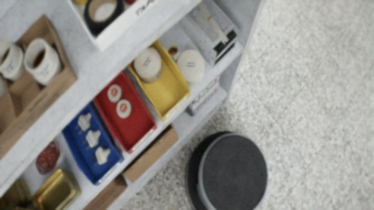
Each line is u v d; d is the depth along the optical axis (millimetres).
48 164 625
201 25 672
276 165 1233
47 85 276
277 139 1270
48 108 291
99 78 303
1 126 283
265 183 809
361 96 1332
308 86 1351
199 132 1286
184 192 1203
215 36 689
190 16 680
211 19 662
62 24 328
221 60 733
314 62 1394
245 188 806
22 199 566
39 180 637
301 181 1205
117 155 656
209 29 668
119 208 1089
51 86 269
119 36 320
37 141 281
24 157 275
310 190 1190
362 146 1245
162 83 712
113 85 700
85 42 318
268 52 1410
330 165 1223
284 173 1220
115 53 313
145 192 1203
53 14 334
